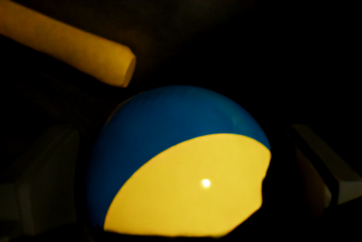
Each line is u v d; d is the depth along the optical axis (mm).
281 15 227
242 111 99
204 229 81
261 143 94
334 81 240
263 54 245
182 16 248
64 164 93
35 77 326
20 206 71
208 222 81
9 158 414
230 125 90
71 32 264
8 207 70
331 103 249
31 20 264
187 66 269
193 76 273
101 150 90
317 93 249
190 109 90
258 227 89
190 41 257
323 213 72
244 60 252
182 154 82
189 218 80
